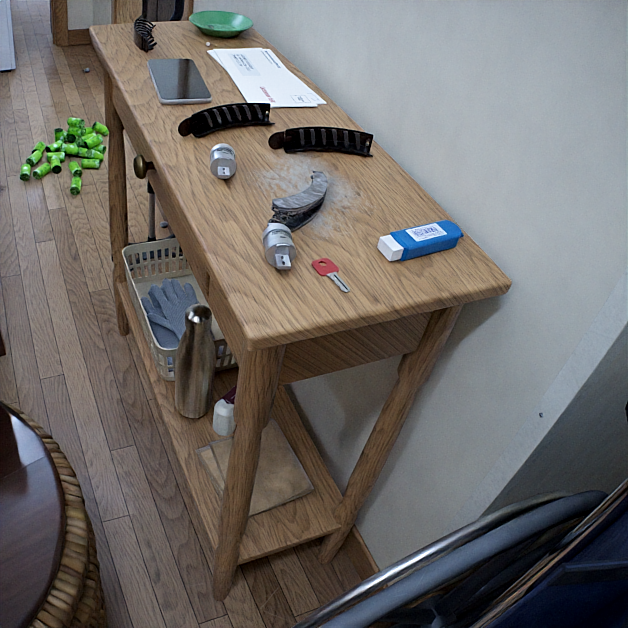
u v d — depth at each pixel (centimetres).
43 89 244.0
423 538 91.7
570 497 64.1
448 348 77.7
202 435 111.8
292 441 113.5
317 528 101.3
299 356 62.2
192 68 87.7
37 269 164.0
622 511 46.8
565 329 58.7
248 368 59.8
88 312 155.1
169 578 109.2
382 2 74.4
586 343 56.2
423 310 58.5
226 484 77.4
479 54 61.3
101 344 148.0
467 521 79.8
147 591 106.8
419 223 66.9
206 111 74.5
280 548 98.2
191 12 142.0
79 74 258.2
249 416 64.8
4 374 137.2
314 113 83.4
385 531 103.1
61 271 164.7
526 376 65.2
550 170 56.3
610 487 110.5
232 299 54.2
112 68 87.0
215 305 69.1
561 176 55.2
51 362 141.8
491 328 69.3
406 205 69.2
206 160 70.4
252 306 53.8
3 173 195.5
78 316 153.6
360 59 82.2
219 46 98.2
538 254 60.2
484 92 62.1
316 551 117.2
